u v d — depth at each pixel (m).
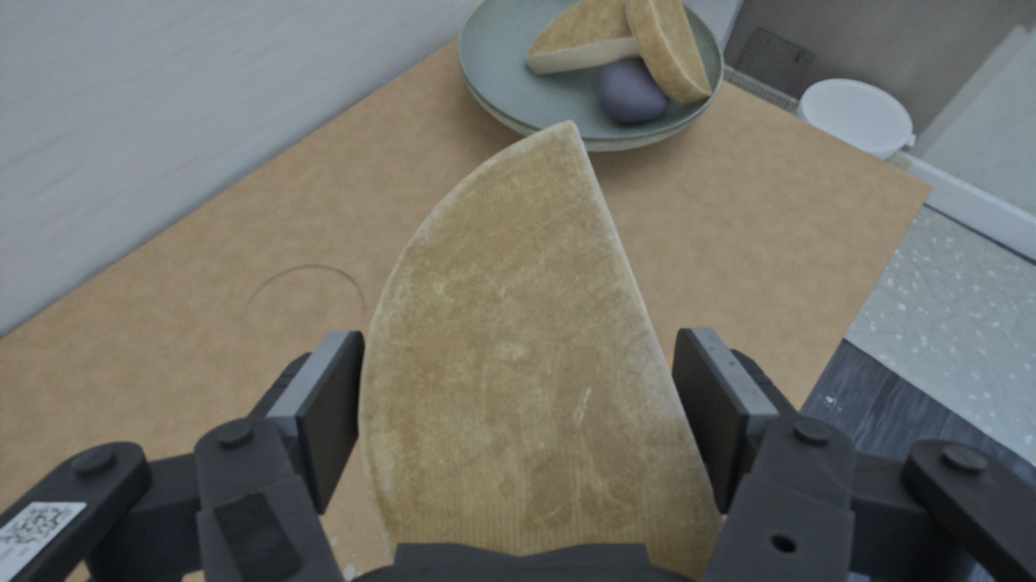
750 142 0.593
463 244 0.122
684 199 0.549
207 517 0.061
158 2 0.419
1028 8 1.177
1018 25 1.205
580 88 0.599
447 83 0.631
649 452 0.104
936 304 1.400
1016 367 1.306
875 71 1.451
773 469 0.074
